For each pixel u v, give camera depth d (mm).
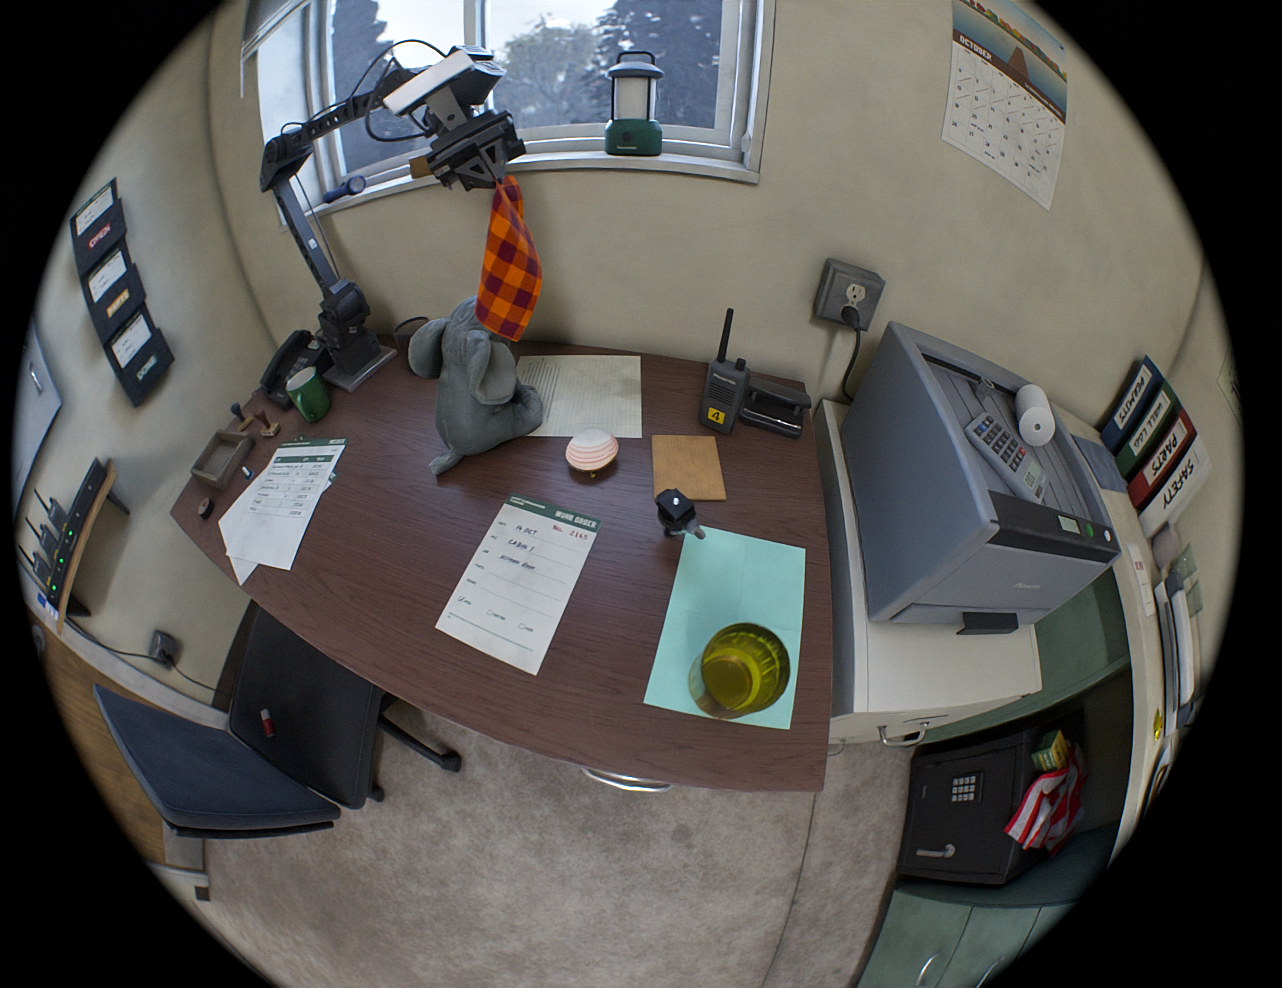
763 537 499
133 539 418
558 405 657
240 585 396
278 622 606
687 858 682
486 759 852
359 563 451
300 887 358
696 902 582
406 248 665
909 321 565
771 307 638
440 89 215
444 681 367
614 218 575
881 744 842
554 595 443
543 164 503
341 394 692
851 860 601
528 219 597
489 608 428
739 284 621
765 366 736
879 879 523
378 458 575
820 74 302
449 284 728
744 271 600
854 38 227
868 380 561
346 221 610
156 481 525
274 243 645
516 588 446
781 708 356
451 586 443
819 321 630
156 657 416
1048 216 271
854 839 649
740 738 338
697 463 574
